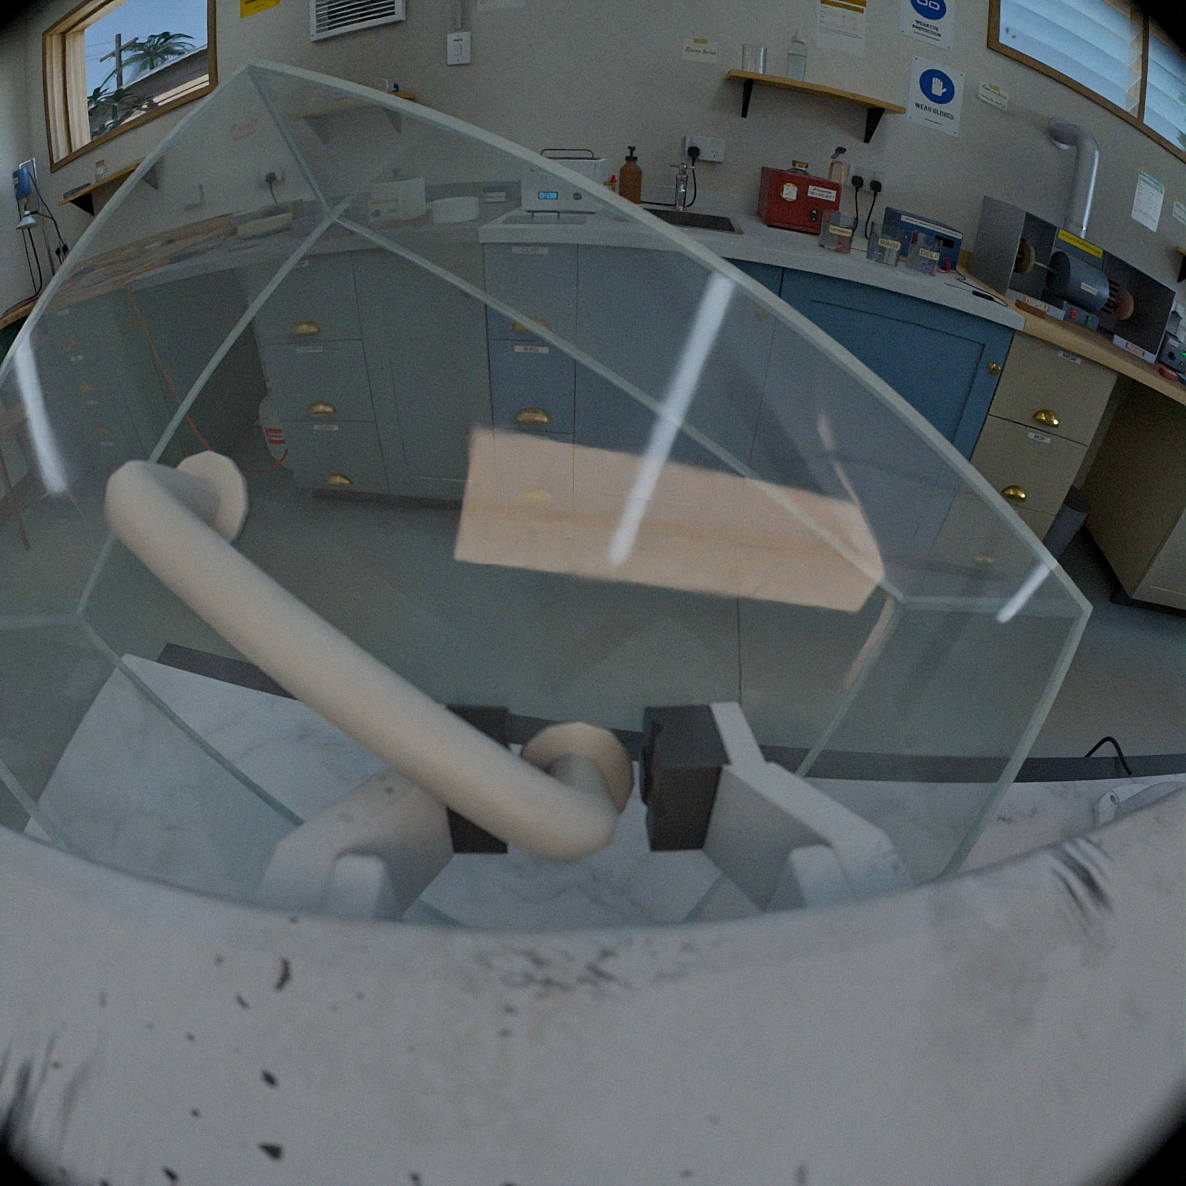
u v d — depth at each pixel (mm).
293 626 62
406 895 72
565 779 81
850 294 1137
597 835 68
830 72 1126
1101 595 1647
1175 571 1378
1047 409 1178
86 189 1362
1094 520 1755
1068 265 1083
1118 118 833
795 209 1280
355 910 51
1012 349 1107
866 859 58
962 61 954
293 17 1097
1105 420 1623
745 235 1183
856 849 60
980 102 1033
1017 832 391
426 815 73
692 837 83
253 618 60
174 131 88
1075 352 1049
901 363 1227
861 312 1167
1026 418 1217
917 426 99
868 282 1077
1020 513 1413
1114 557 1616
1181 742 1148
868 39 1009
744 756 78
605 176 1294
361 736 62
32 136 1212
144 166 88
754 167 1405
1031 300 1138
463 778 62
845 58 1078
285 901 51
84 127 1402
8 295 1544
